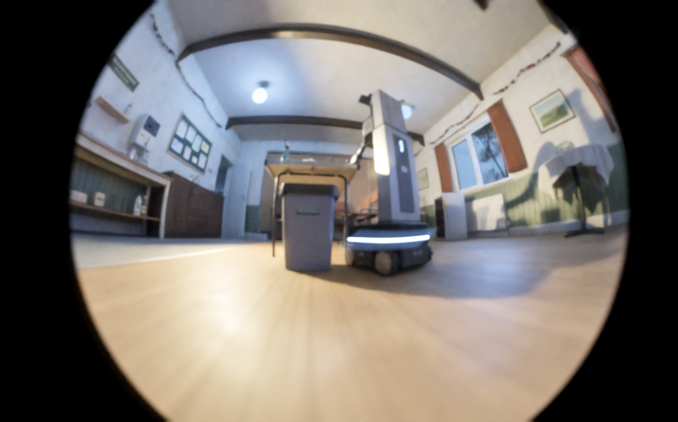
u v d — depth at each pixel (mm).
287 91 2678
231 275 539
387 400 95
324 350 198
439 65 1844
